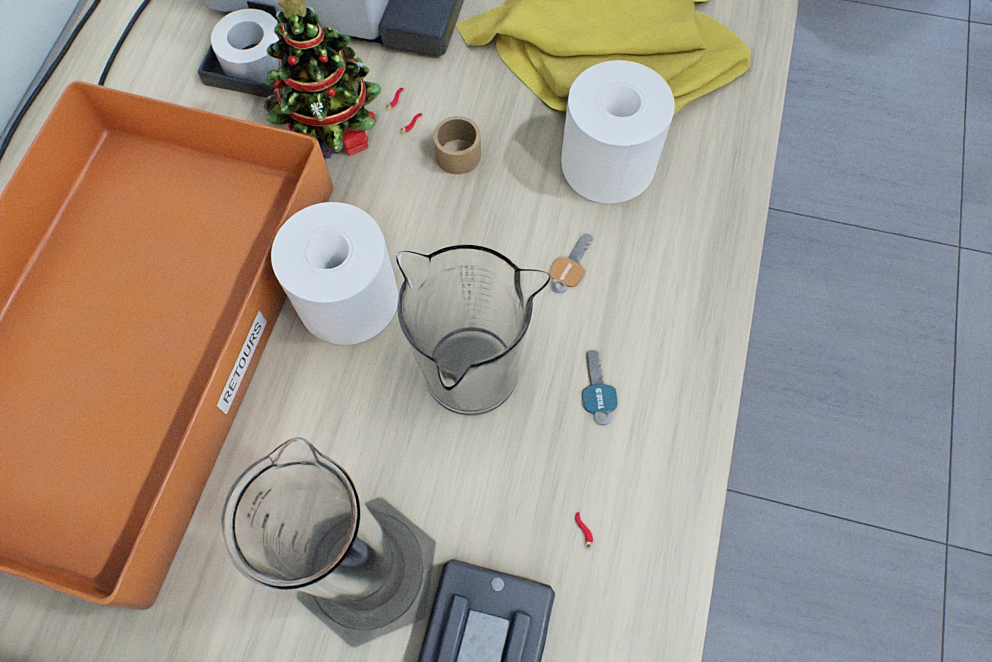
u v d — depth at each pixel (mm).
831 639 1319
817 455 1437
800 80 1755
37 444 547
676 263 590
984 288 1553
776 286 1567
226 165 631
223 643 498
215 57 669
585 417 547
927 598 1339
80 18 697
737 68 651
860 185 1649
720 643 1321
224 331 576
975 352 1503
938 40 1787
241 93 661
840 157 1676
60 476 538
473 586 486
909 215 1619
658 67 638
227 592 509
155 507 472
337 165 631
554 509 524
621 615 498
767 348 1518
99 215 616
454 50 672
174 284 591
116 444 546
